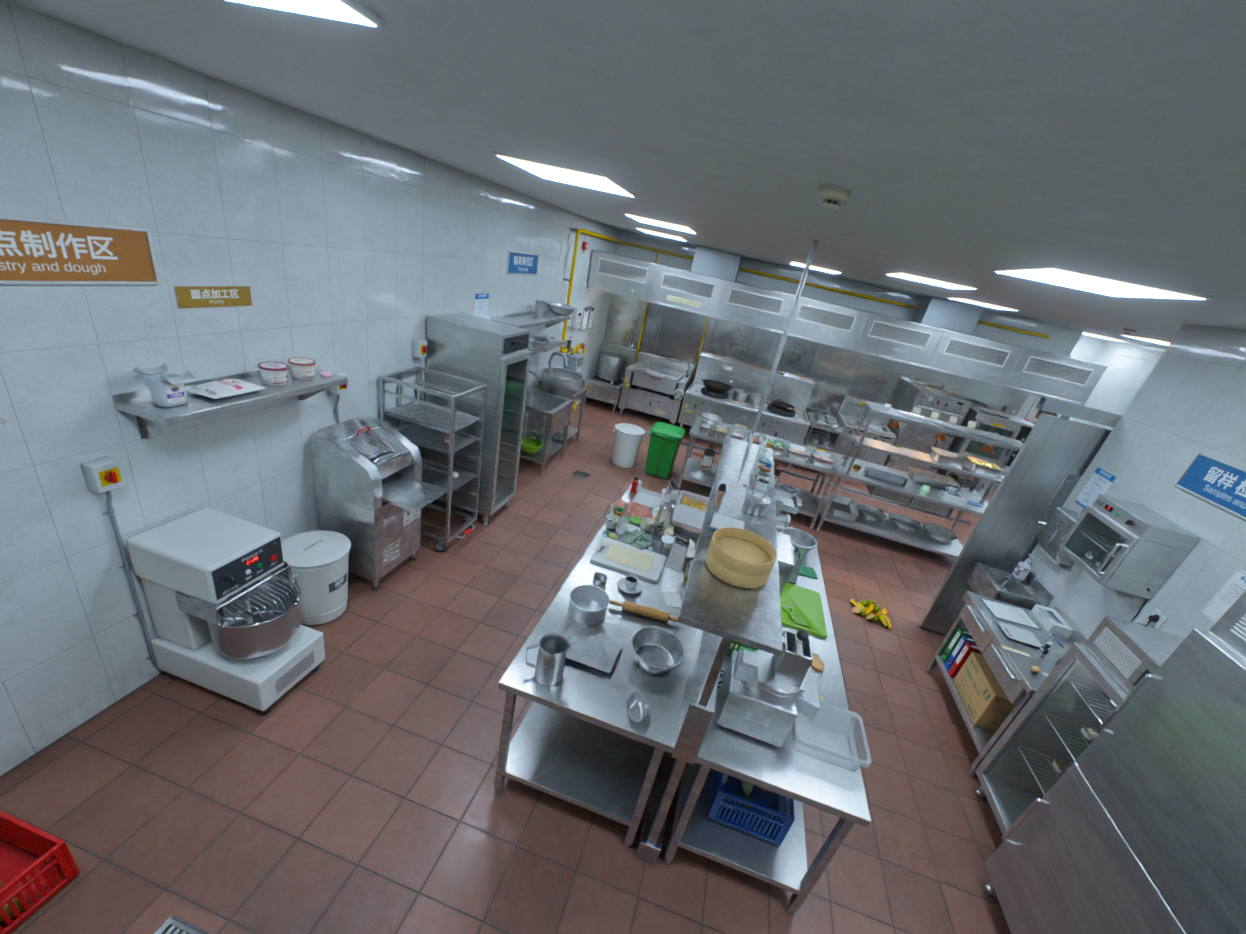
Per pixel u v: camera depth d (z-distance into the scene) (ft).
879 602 15.724
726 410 25.294
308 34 3.876
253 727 8.246
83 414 6.687
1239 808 5.142
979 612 11.411
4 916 5.558
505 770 7.794
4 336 5.784
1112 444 11.570
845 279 24.964
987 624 11.006
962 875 8.439
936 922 7.699
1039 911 7.022
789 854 7.528
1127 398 23.786
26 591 6.647
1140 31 1.678
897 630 14.538
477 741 8.812
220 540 7.911
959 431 16.900
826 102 2.876
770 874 7.219
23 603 6.653
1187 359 10.293
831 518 19.335
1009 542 13.318
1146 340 18.978
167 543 7.614
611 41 2.706
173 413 7.004
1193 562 8.963
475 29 2.981
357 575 11.511
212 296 7.803
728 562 6.446
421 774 8.108
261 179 8.034
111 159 6.238
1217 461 9.040
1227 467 8.837
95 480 6.840
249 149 7.736
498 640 11.040
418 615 11.228
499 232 15.245
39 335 6.061
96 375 6.701
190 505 8.426
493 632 11.224
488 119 5.526
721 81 2.915
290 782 7.613
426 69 4.090
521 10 2.578
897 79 2.400
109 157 6.215
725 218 9.941
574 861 7.426
